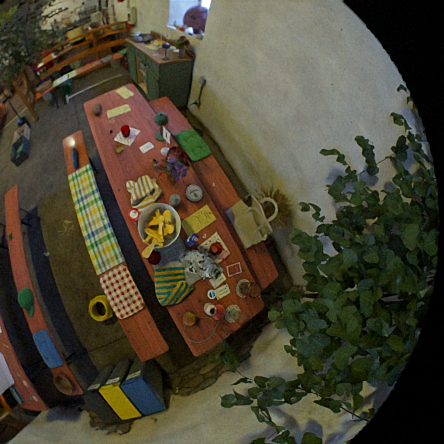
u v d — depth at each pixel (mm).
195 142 1468
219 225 1015
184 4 961
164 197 1035
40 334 958
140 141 1131
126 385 878
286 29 419
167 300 853
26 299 970
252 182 1760
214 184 1405
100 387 922
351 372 150
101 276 1151
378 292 210
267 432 315
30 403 513
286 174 1239
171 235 958
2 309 1325
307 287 664
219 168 1450
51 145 1976
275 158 1281
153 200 1002
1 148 1958
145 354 1044
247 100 1214
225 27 802
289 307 578
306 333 848
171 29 1318
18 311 1375
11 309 1359
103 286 1127
